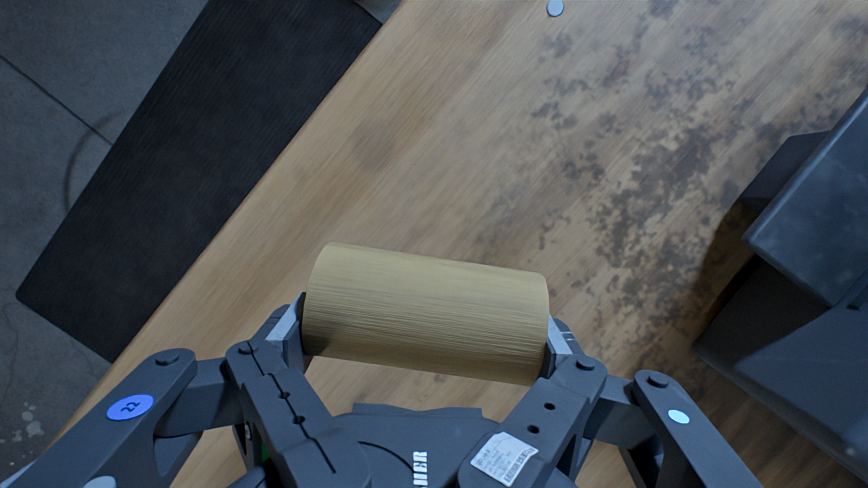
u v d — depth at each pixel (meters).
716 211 0.216
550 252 0.218
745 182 0.214
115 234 1.111
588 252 0.218
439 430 0.091
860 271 0.161
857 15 0.204
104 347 1.151
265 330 0.133
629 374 0.227
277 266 0.218
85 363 1.161
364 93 0.207
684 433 0.094
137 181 1.094
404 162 0.211
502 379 0.140
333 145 0.210
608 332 0.223
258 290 0.219
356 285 0.132
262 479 0.076
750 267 0.220
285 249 0.216
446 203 0.214
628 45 0.205
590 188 0.214
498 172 0.212
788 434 0.232
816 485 0.236
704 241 0.218
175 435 0.107
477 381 0.226
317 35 1.052
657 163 0.212
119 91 1.070
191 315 0.221
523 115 0.209
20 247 1.119
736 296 0.209
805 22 0.204
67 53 1.057
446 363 0.135
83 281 1.127
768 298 0.192
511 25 0.203
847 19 0.204
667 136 0.211
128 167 1.089
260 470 0.078
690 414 0.101
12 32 1.050
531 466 0.073
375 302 0.131
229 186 1.098
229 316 0.221
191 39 1.050
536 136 0.210
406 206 0.214
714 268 0.219
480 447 0.076
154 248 1.117
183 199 1.101
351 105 0.208
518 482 0.069
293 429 0.080
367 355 0.135
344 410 0.228
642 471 0.107
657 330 0.224
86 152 1.089
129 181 1.094
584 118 0.209
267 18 1.045
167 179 1.094
